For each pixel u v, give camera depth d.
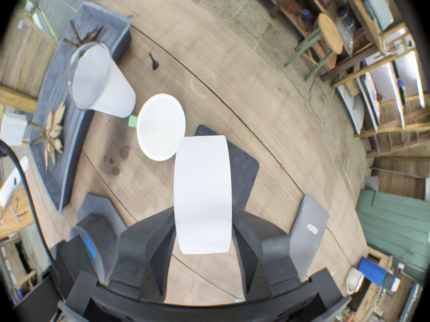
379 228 0.831
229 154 0.300
